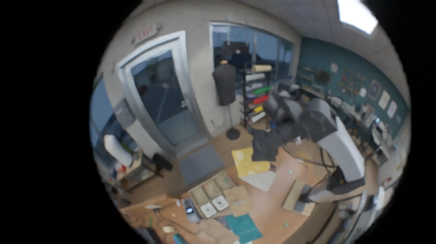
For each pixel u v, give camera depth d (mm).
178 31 452
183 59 752
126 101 321
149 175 703
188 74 924
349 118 1912
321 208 657
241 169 325
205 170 1325
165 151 1123
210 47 901
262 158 222
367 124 1145
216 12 536
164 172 1058
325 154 1530
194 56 839
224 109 1744
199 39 722
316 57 2050
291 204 326
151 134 818
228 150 1703
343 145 102
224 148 1732
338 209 403
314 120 122
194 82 1062
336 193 114
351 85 1477
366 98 1103
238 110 2035
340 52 1249
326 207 630
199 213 259
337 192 111
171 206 223
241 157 335
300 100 2120
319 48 1761
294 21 1015
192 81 1032
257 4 597
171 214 173
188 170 1254
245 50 1227
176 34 461
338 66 1585
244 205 342
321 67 2112
